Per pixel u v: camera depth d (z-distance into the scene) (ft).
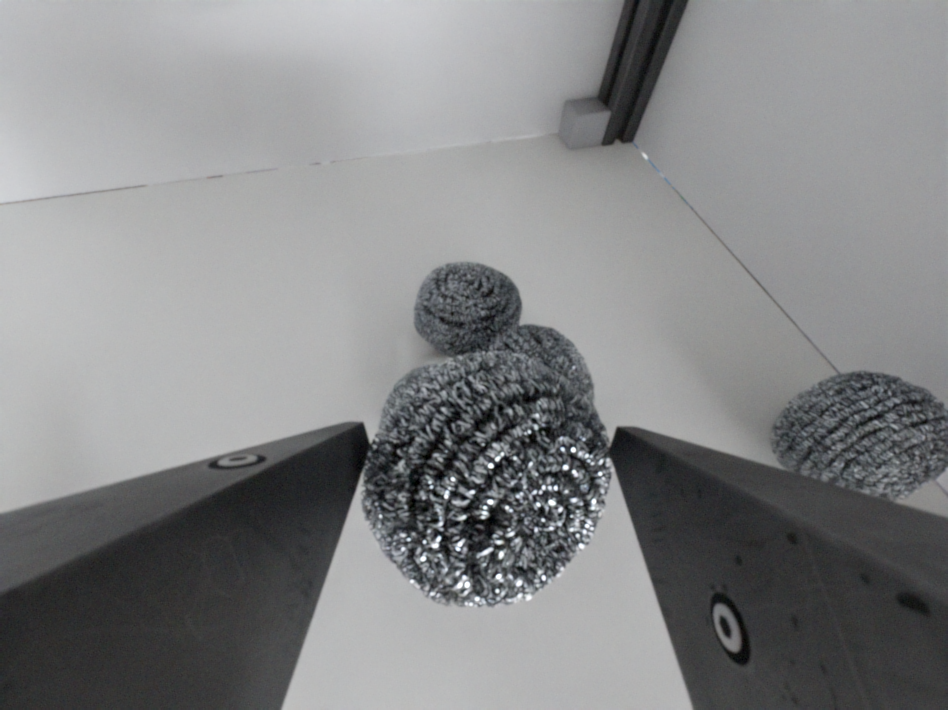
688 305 0.944
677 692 0.546
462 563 0.263
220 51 0.958
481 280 0.747
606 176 1.240
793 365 0.852
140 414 0.768
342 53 1.024
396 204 1.147
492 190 1.191
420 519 0.258
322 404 0.785
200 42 0.934
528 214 1.129
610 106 1.242
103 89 0.963
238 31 0.935
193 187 1.179
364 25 0.986
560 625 0.587
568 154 1.308
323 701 0.536
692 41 1.033
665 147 1.209
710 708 0.181
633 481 0.279
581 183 1.217
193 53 0.948
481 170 1.249
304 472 0.224
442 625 0.585
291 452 0.217
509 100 1.242
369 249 1.038
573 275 0.995
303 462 0.223
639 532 0.267
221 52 0.960
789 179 0.861
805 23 0.769
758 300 0.956
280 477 0.198
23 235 1.051
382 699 0.538
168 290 0.948
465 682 0.549
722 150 1.012
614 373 0.834
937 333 0.671
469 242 1.059
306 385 0.808
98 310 0.911
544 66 1.181
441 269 0.794
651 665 0.562
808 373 0.841
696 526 0.194
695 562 0.195
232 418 0.765
